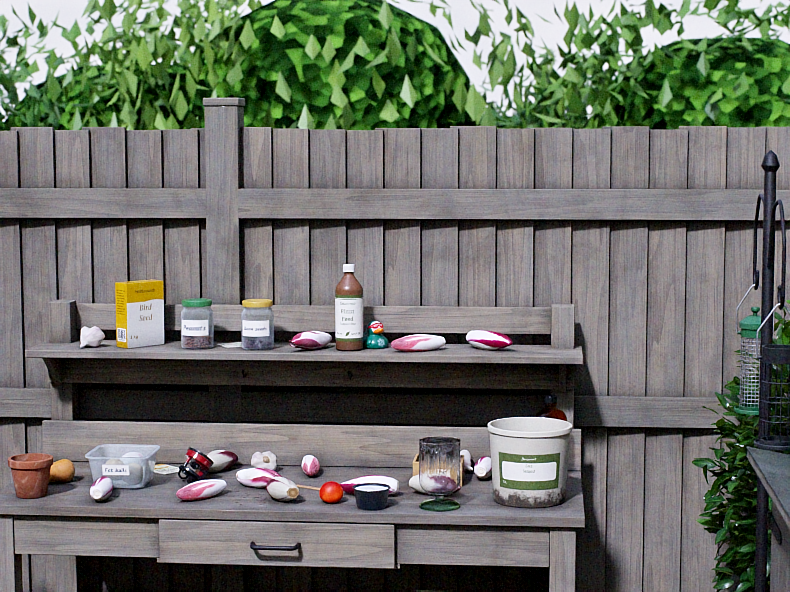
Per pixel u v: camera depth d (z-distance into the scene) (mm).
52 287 4390
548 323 4213
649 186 4214
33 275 4398
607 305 4247
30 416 4411
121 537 3817
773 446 3156
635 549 4311
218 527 3771
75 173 4353
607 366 4264
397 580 4390
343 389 4341
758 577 3416
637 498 4295
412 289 4295
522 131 4223
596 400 4254
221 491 3916
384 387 4341
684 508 4295
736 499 3872
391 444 4219
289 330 4282
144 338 4215
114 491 3958
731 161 4185
